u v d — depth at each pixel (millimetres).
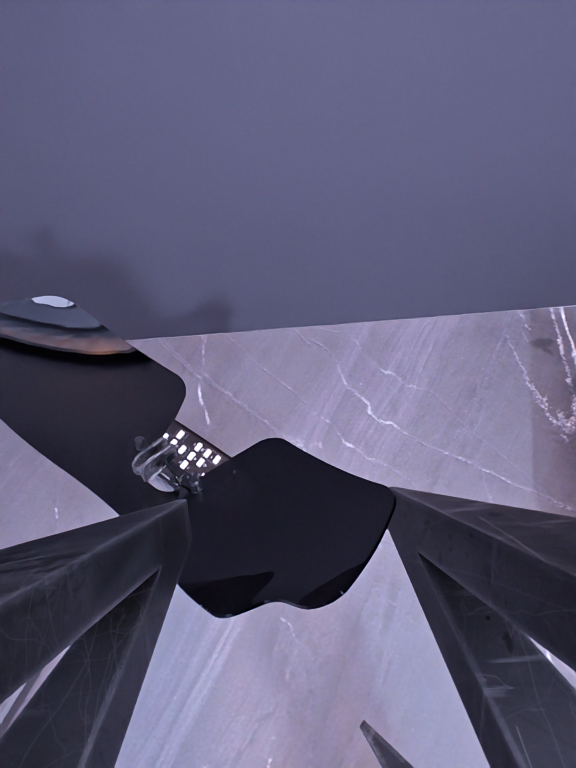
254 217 381
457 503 83
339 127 322
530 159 364
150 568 86
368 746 360
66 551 67
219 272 432
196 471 427
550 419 488
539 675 70
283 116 311
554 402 497
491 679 70
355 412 482
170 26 258
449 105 318
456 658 77
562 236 446
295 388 491
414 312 526
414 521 91
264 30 266
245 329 515
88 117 296
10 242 373
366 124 323
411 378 502
